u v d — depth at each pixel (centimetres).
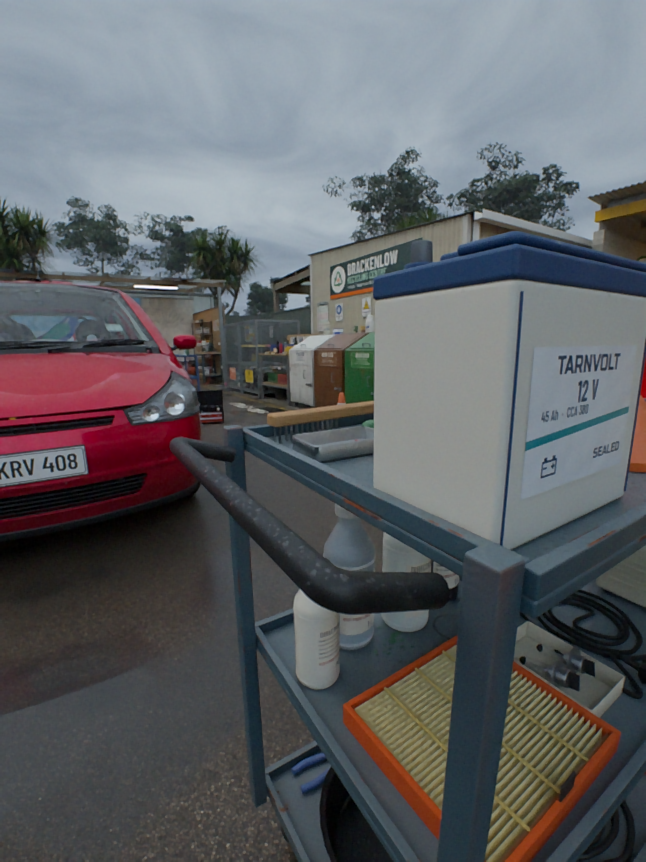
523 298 22.8
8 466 159.7
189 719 106.0
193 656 128.6
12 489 163.0
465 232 486.5
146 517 236.8
